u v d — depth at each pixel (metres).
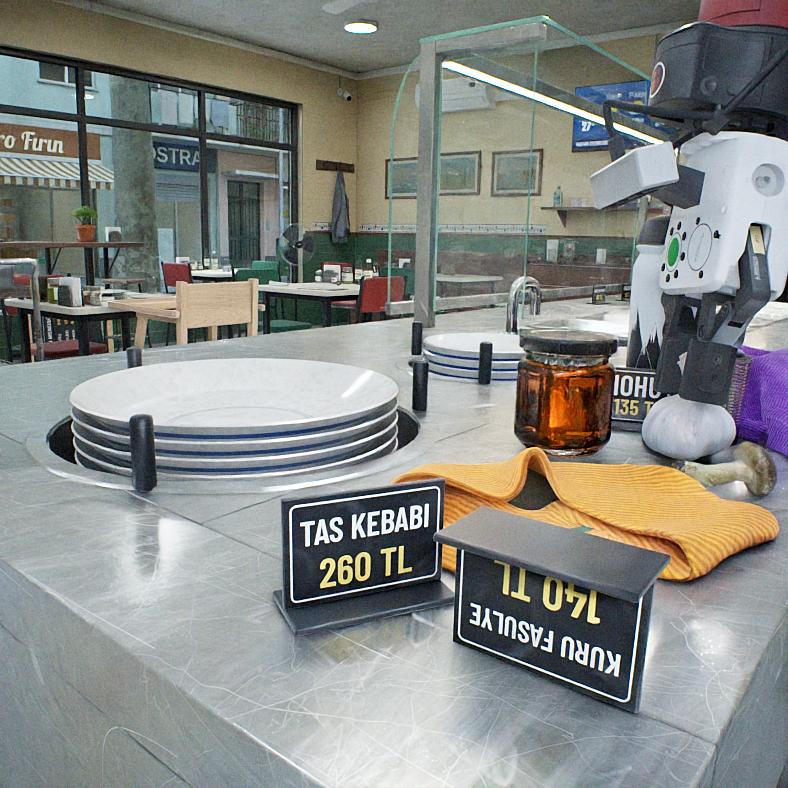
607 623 0.220
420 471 0.362
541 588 0.233
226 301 2.812
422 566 0.296
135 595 0.288
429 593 0.290
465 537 0.234
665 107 0.468
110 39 5.604
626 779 0.192
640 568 0.213
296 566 0.271
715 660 0.249
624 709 0.222
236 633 0.262
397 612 0.277
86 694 0.279
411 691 0.230
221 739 0.218
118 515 0.371
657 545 0.338
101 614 0.272
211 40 6.298
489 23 5.888
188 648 0.251
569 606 0.228
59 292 3.024
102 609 0.276
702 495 0.395
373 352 0.930
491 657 0.251
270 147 7.190
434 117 1.129
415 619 0.276
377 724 0.214
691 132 0.453
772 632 0.268
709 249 0.443
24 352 3.376
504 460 0.481
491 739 0.208
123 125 5.900
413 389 0.605
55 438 0.530
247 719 0.214
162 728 0.242
